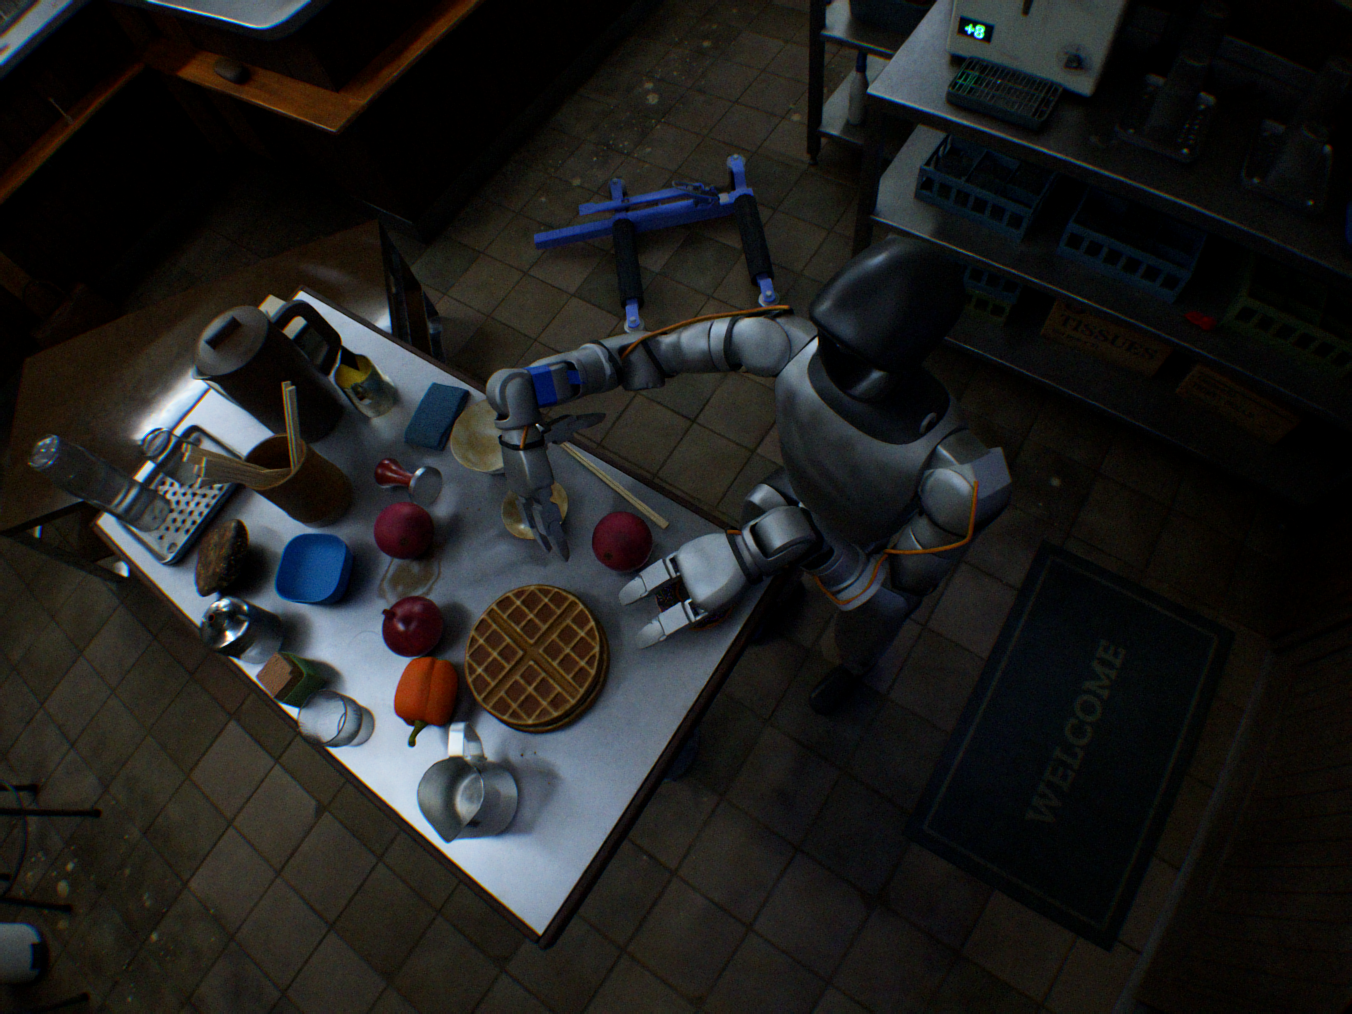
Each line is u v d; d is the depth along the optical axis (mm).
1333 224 1162
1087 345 1829
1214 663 1621
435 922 1666
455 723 830
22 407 1982
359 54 1999
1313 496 1586
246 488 1132
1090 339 1806
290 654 951
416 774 909
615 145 2642
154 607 2142
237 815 1842
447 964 1623
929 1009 1444
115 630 2131
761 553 800
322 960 1661
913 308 618
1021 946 1462
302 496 1000
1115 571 1755
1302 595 1567
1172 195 1237
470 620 983
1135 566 1753
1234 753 1535
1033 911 1487
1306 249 1150
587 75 2827
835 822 1630
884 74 1466
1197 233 1530
